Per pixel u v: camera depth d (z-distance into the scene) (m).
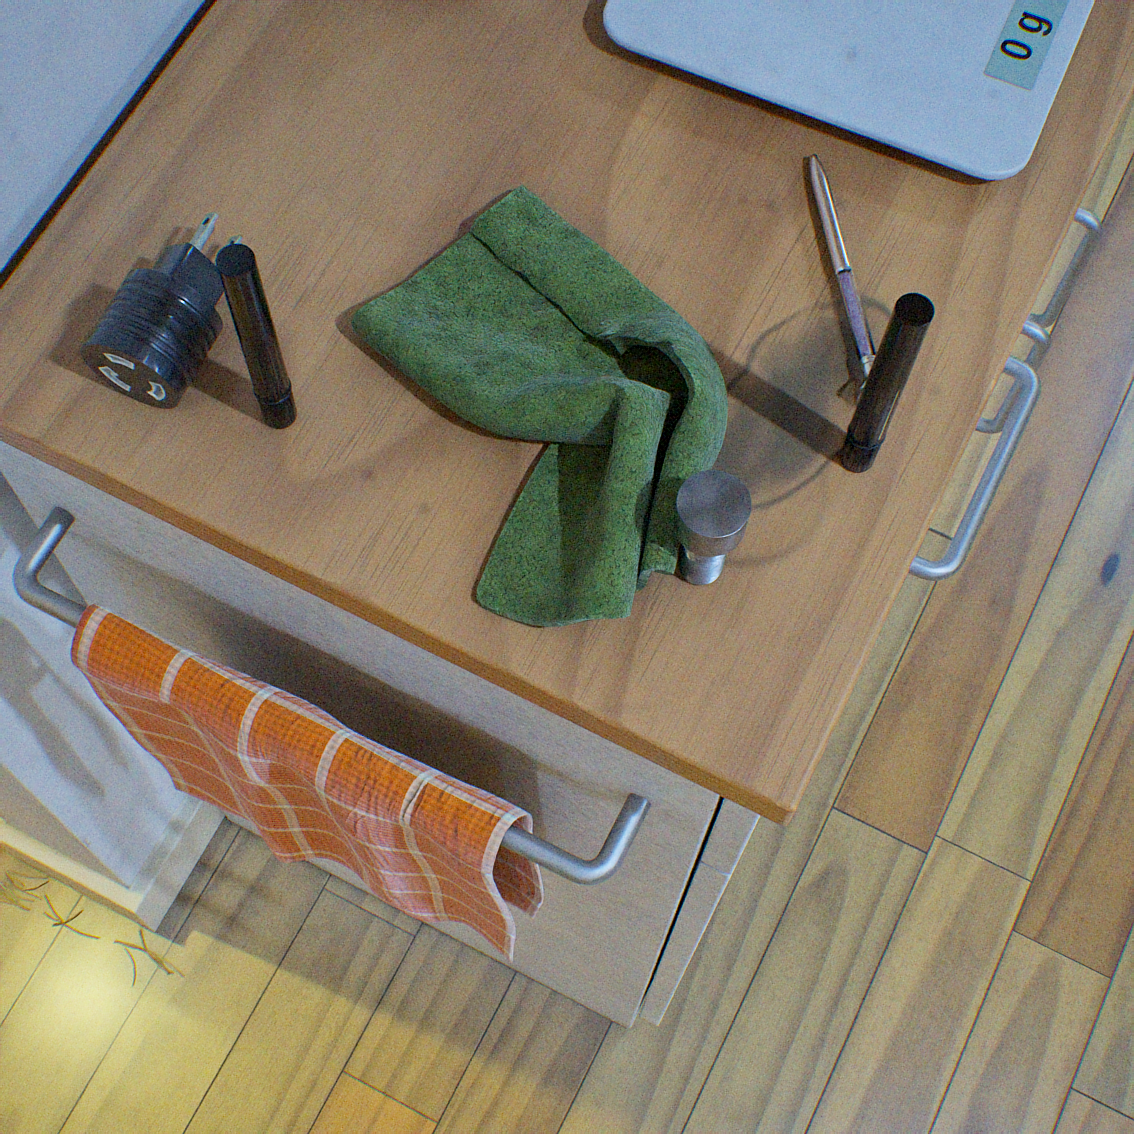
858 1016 1.483
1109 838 1.546
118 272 0.811
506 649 0.740
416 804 0.830
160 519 0.788
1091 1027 1.482
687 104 0.852
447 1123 1.445
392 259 0.815
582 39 0.867
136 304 0.751
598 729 0.743
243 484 0.769
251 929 1.506
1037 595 1.637
